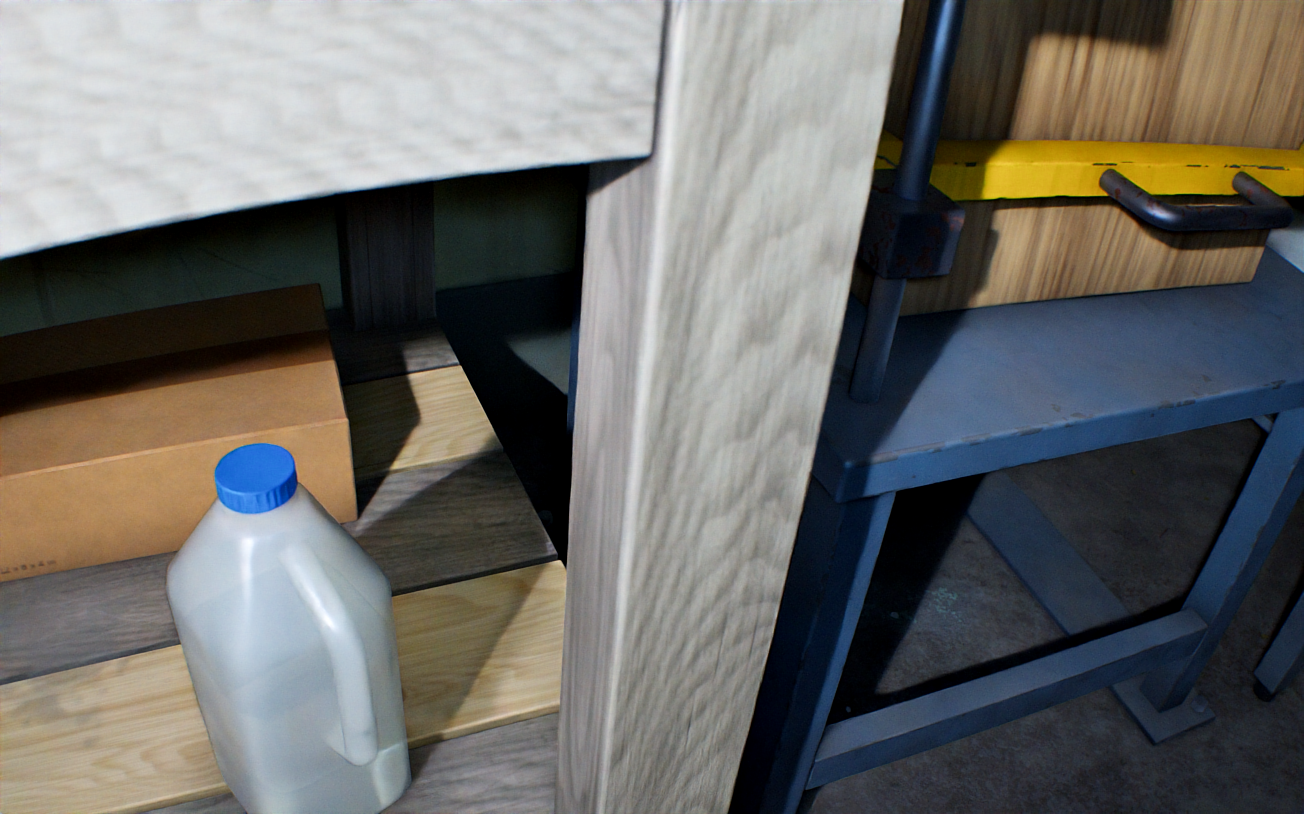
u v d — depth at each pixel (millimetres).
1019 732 1086
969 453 635
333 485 856
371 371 1039
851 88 350
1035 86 623
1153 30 619
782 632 790
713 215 368
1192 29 627
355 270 1042
